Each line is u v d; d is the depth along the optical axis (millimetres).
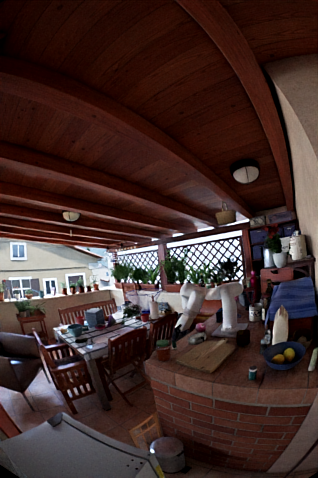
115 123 720
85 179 1218
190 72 554
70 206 1715
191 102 736
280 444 257
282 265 1317
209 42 388
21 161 835
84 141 959
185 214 2209
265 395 413
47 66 391
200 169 1244
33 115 635
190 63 505
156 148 946
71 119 754
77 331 1611
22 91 386
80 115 626
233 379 552
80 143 970
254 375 510
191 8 197
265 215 2474
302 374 407
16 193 1260
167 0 200
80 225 2416
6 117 559
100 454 241
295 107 400
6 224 1996
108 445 307
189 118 854
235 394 491
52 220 2090
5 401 743
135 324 2087
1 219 1934
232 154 1189
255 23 244
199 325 1136
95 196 1800
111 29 311
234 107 746
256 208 2443
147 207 2254
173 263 3315
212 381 574
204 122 882
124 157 1193
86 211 1867
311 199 678
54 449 189
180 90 660
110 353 1392
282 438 274
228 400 510
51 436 259
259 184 1666
